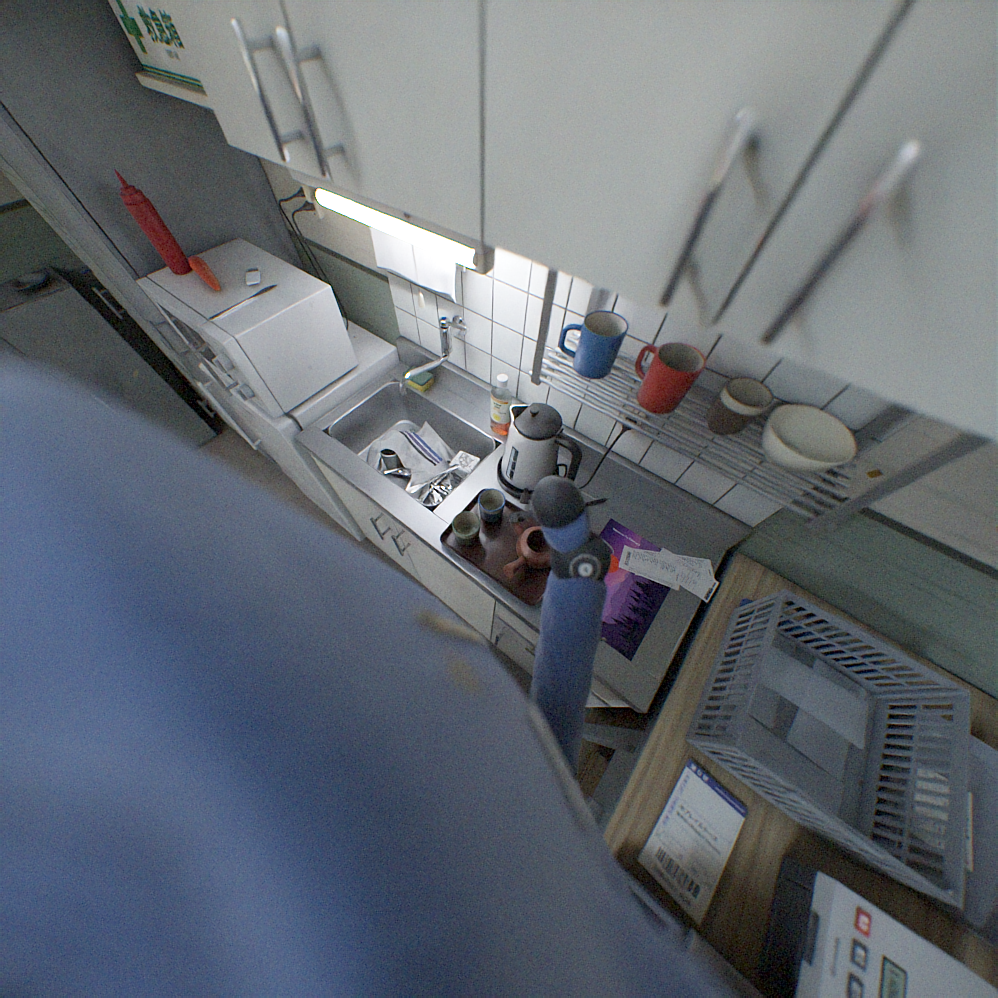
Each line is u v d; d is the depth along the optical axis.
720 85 0.243
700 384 0.666
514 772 0.113
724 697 0.645
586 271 0.384
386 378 1.208
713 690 0.722
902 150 0.194
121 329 1.704
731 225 0.287
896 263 0.247
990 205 0.210
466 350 1.021
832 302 0.280
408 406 1.270
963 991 0.423
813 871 0.538
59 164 0.777
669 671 1.072
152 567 0.059
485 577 0.848
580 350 0.625
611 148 0.301
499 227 0.412
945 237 0.228
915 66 0.196
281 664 0.057
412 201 0.463
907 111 0.207
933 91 0.198
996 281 0.227
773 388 0.594
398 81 0.373
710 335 0.600
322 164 0.466
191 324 0.879
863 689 0.723
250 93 0.512
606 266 0.368
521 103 0.320
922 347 0.266
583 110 0.296
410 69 0.358
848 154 0.229
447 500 0.959
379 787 0.051
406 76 0.365
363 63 0.383
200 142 0.921
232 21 0.402
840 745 0.674
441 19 0.315
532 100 0.313
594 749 1.205
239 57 0.481
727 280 0.313
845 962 0.464
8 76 0.681
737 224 0.284
